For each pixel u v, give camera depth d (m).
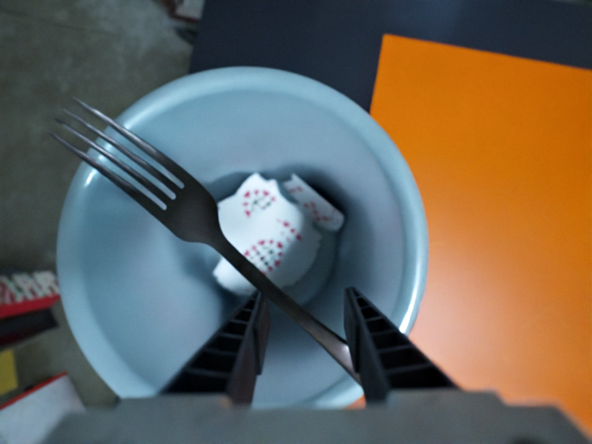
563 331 0.507
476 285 0.512
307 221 0.511
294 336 0.384
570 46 0.544
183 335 0.333
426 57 0.541
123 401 0.072
